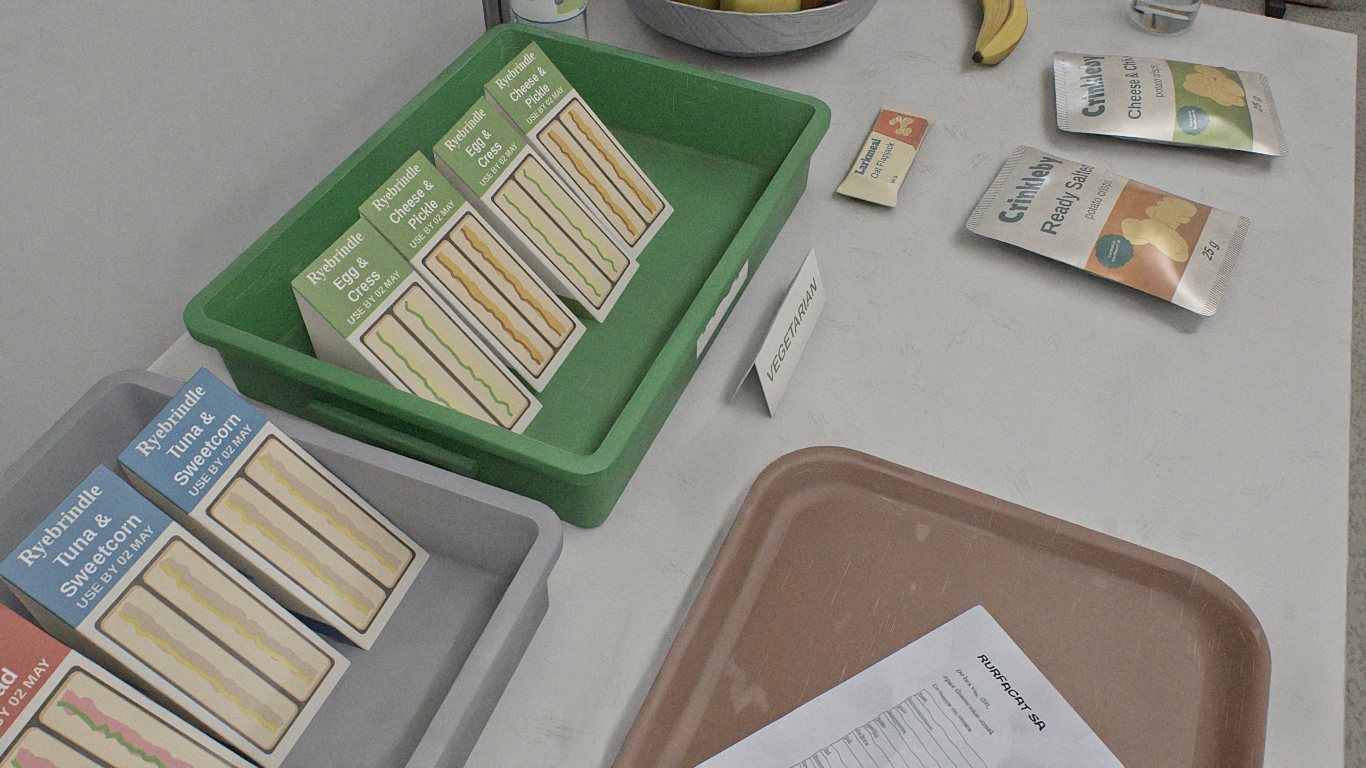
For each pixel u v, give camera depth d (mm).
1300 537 651
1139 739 551
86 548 517
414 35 953
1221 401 724
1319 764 557
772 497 641
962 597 606
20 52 608
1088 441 700
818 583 612
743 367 743
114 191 699
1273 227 847
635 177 831
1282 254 825
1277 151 883
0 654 479
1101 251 782
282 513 582
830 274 807
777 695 566
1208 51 1020
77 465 617
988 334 766
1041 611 600
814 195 870
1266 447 698
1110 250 781
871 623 595
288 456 593
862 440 700
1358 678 1414
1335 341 763
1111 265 779
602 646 600
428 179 705
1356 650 1441
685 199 860
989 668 576
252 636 557
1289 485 678
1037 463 688
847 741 549
